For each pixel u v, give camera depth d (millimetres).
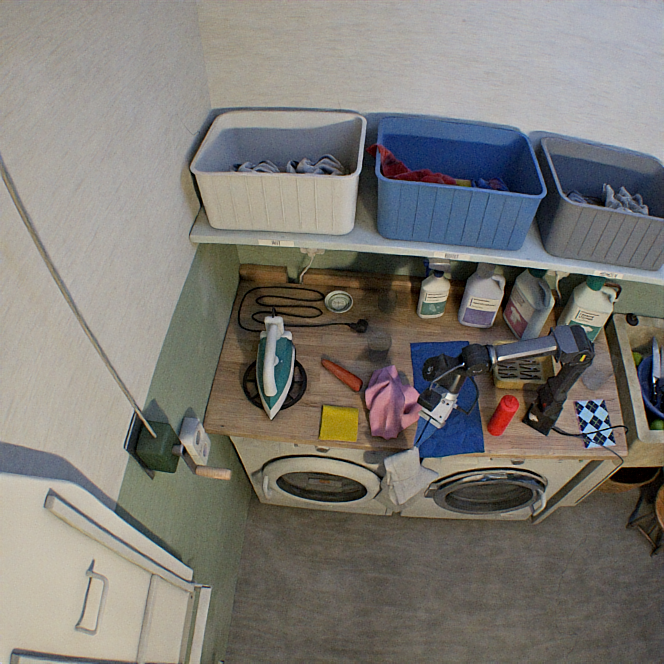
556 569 2035
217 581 1727
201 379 1487
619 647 1770
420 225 1200
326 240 1251
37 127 586
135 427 1014
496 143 1275
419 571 2069
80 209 744
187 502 1392
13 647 474
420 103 1250
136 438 1020
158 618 1007
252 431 1498
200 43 1140
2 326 575
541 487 1704
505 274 1737
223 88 1260
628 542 2077
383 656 1845
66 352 749
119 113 816
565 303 1819
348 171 1360
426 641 1878
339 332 1708
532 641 1843
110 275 878
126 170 885
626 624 1833
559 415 1518
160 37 909
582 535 2122
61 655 588
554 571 2030
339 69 1194
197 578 1490
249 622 1930
